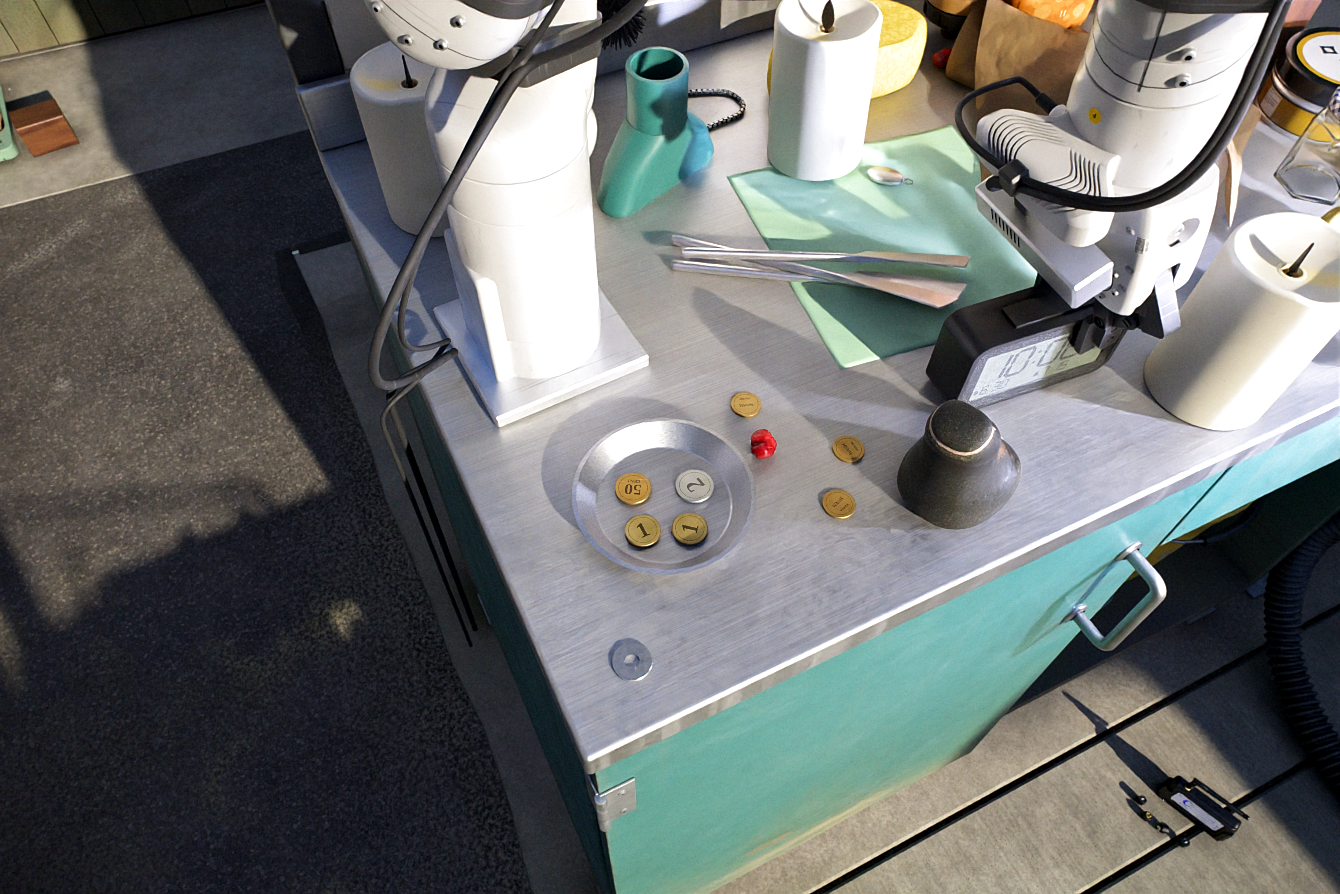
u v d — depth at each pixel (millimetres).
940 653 766
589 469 620
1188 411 655
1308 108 822
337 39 773
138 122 2258
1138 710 1448
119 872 1305
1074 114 481
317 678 1465
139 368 1821
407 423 1751
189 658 1483
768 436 633
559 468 637
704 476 626
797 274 731
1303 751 1414
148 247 2014
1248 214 788
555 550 600
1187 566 1449
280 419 1753
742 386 679
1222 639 1515
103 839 1329
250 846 1324
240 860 1314
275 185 2133
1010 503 623
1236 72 431
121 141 2217
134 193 2112
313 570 1573
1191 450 649
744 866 1159
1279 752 1412
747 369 688
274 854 1318
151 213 2075
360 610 1531
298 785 1372
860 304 726
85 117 2267
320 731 1417
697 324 714
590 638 566
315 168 2169
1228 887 1305
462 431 654
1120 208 435
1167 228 501
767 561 597
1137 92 438
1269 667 1488
